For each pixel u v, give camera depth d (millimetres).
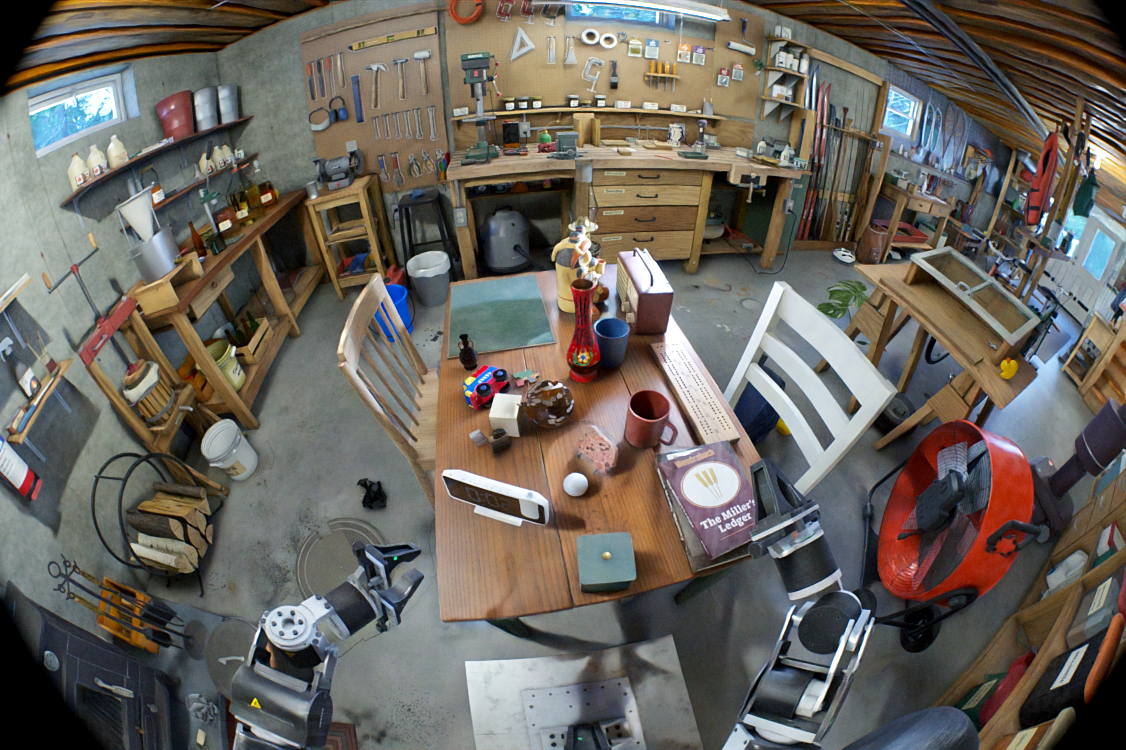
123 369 951
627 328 887
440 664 876
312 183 1920
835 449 689
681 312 2372
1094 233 1949
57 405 488
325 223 2483
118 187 810
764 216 2869
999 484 540
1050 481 862
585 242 961
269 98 1695
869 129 2708
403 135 2210
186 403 1174
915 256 1298
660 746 434
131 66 576
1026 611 491
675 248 2595
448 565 542
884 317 1391
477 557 557
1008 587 705
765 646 897
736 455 715
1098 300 2117
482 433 697
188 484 1183
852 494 1325
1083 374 1488
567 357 848
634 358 943
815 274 2871
